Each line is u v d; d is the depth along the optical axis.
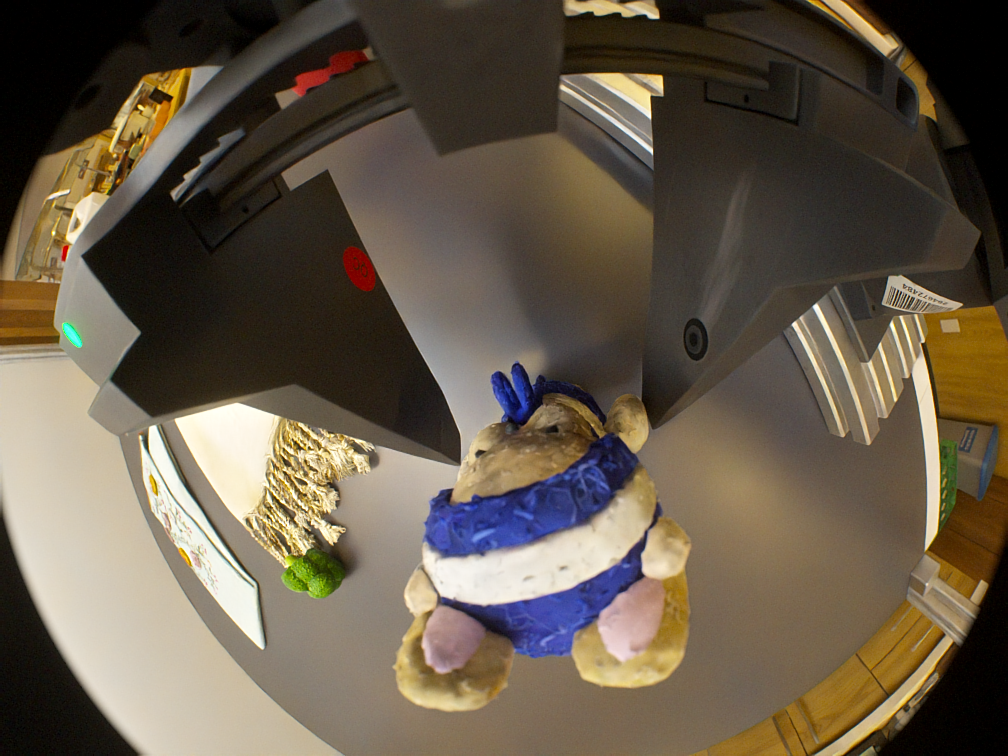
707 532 0.113
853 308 0.060
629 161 0.107
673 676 0.119
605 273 0.114
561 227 0.115
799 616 0.101
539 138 0.113
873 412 0.066
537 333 0.121
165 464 0.191
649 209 0.108
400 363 0.065
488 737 0.152
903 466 0.081
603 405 0.118
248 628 0.191
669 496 0.115
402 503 0.138
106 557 0.148
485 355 0.125
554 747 0.142
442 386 0.129
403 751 0.185
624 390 0.116
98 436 0.234
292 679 0.204
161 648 0.147
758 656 0.107
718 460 0.110
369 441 0.059
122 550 0.191
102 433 0.247
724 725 0.112
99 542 0.148
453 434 0.084
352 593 0.153
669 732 0.122
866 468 0.090
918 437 0.076
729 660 0.112
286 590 0.170
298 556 0.154
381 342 0.060
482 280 0.123
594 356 0.117
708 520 0.113
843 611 0.091
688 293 0.051
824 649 0.093
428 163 0.123
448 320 0.127
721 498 0.111
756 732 0.316
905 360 0.059
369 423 0.051
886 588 0.079
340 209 0.053
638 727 0.126
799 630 0.100
